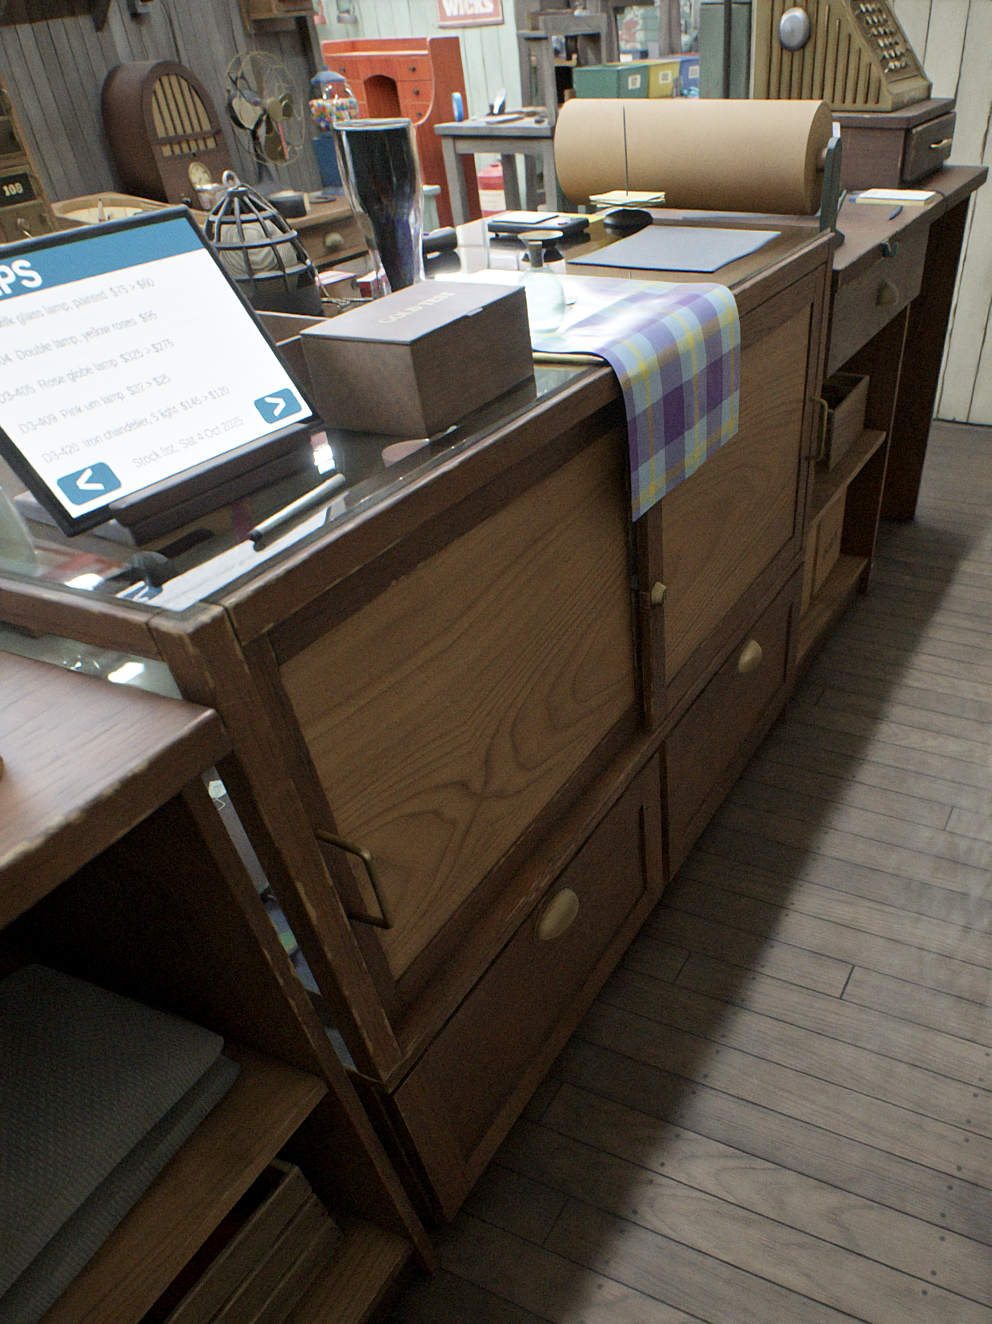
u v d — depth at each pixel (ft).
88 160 8.756
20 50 7.874
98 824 1.738
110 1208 2.488
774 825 6.146
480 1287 4.018
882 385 7.133
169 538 9.137
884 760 6.623
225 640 1.931
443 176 16.637
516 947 3.685
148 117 8.419
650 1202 4.283
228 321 2.250
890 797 6.326
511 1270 4.069
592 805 4.018
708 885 5.758
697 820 5.426
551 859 3.779
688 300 3.516
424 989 3.309
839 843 6.006
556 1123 4.591
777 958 5.322
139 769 1.788
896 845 5.980
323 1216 3.586
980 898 5.624
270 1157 2.759
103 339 2.030
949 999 5.081
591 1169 4.409
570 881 3.985
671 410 3.419
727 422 3.943
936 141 6.748
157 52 8.994
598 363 3.070
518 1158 4.459
